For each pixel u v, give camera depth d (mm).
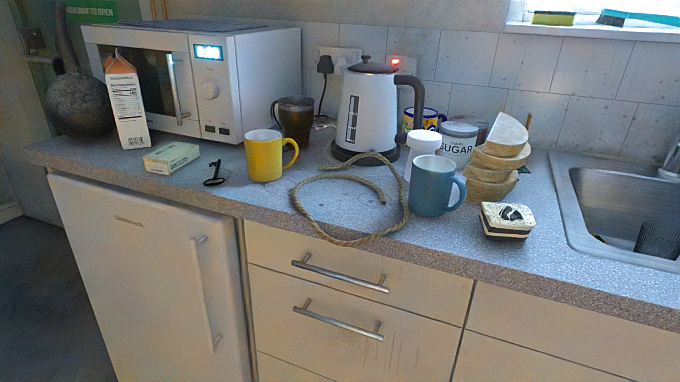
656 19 896
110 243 990
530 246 638
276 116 1130
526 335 670
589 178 948
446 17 1032
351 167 908
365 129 888
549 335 652
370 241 666
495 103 1067
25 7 1795
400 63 1084
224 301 904
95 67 1055
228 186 802
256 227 815
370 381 880
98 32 998
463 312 701
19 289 1791
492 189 737
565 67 969
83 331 1584
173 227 863
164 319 1043
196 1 1302
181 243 876
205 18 1307
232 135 969
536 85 1010
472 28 1020
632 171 929
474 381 759
